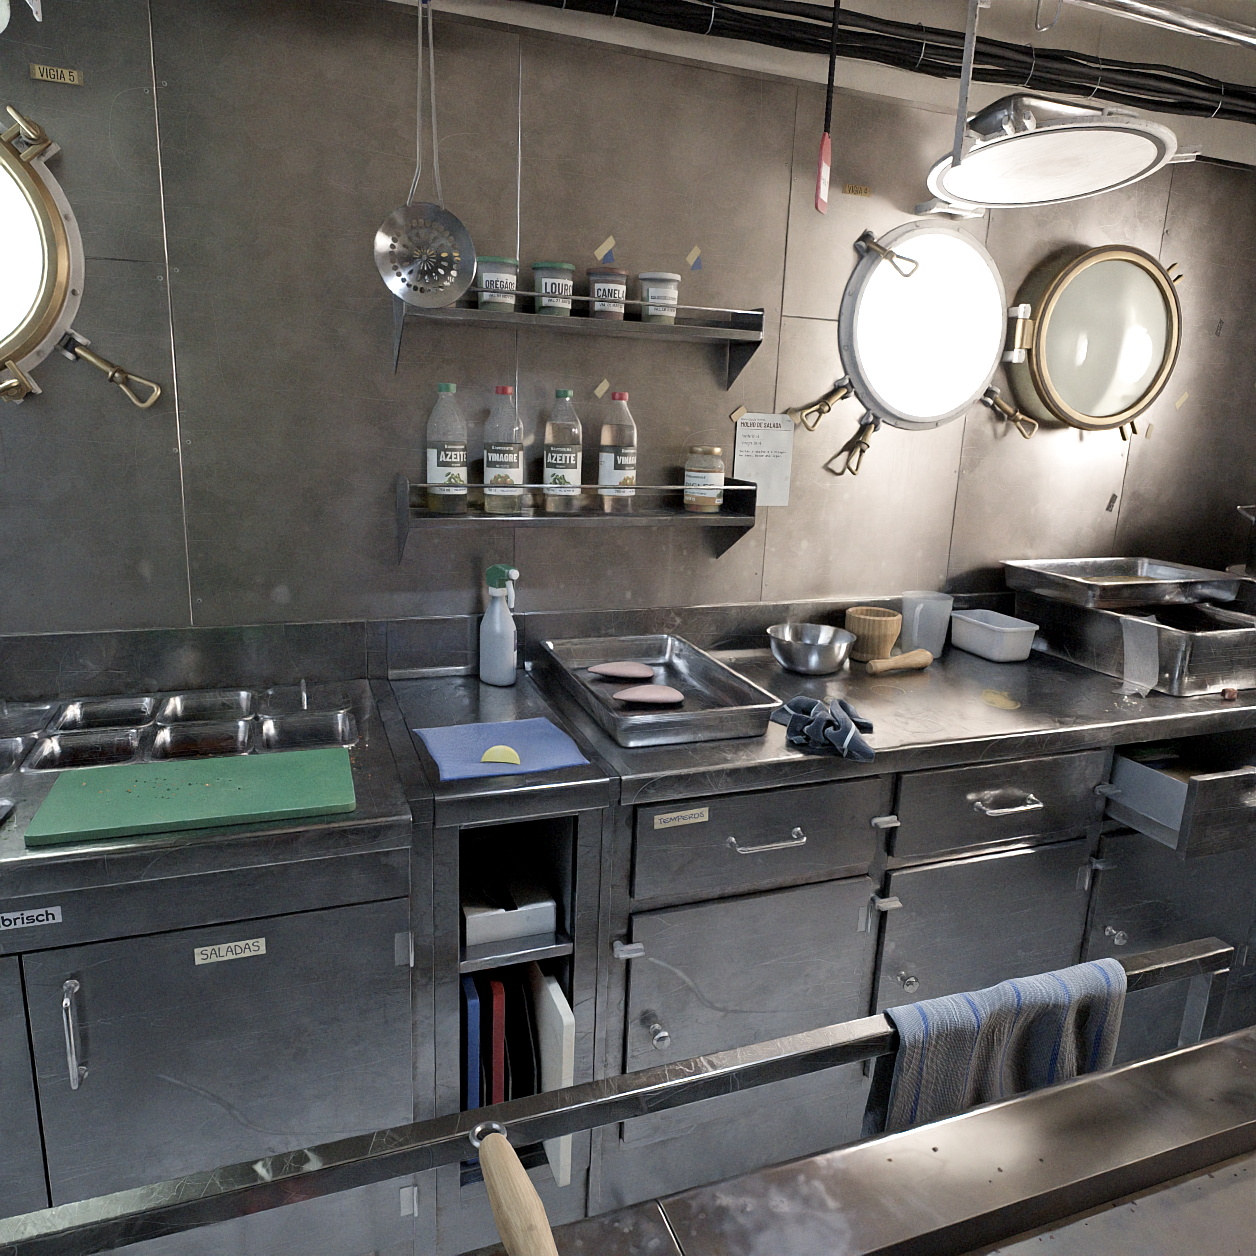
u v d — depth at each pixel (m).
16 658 1.653
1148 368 2.358
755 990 1.668
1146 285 2.300
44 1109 1.211
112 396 1.635
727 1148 1.767
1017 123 1.763
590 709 1.700
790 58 1.935
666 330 1.812
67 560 1.667
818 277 2.068
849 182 2.042
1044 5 2.118
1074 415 2.317
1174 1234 0.683
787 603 2.205
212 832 1.202
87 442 1.637
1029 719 1.800
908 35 1.818
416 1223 1.520
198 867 1.187
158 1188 0.622
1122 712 1.868
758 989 1.670
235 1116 1.309
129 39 1.528
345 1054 1.348
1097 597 2.133
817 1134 1.845
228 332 1.676
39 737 1.502
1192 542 2.678
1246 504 2.721
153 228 1.600
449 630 1.925
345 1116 1.370
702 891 1.596
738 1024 1.672
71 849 1.143
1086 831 1.910
